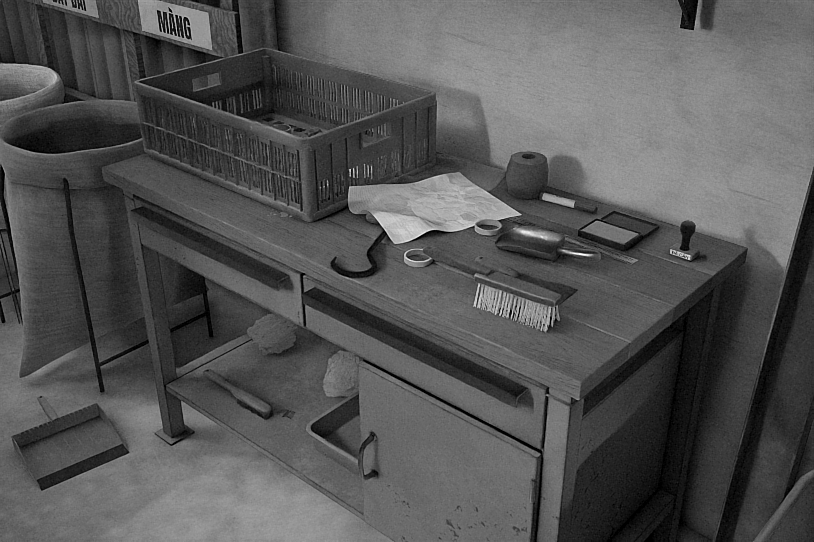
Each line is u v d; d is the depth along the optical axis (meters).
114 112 2.880
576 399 1.445
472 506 1.749
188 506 2.357
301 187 1.910
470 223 1.929
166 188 2.104
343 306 1.787
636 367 1.802
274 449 2.259
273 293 1.966
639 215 1.963
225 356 2.622
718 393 2.076
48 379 2.856
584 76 2.008
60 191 2.544
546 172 2.018
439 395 1.713
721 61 1.790
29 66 3.226
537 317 1.561
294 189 1.932
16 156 2.507
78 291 2.713
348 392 2.466
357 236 1.881
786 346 1.647
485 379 1.569
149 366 2.915
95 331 2.835
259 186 2.011
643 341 1.567
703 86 1.834
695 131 1.880
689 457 2.086
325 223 1.936
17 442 2.556
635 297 1.656
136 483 2.435
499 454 1.641
